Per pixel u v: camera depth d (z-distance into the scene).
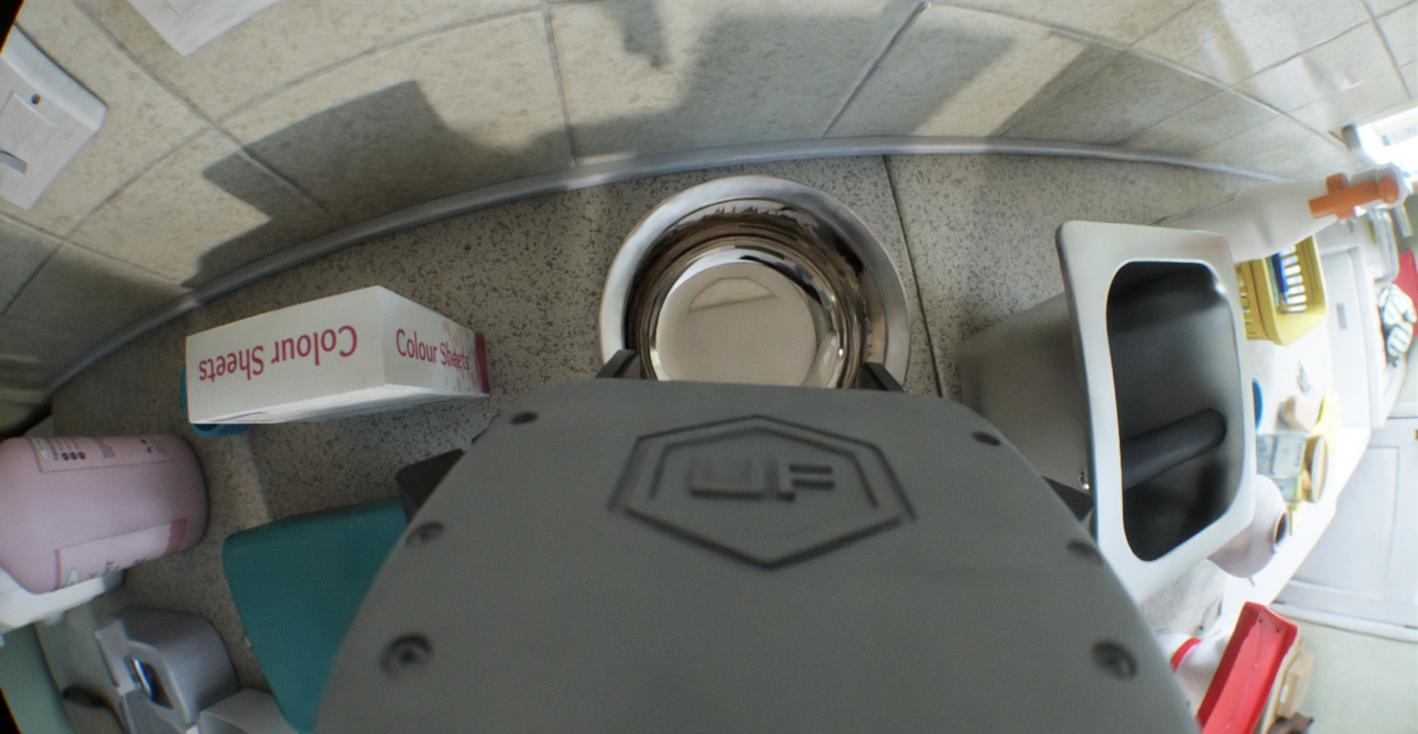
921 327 0.335
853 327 0.298
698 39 0.186
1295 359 0.508
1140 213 0.411
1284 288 0.430
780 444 0.082
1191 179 0.449
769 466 0.075
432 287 0.257
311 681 0.155
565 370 0.276
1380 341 0.740
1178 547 0.200
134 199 0.090
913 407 0.102
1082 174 0.391
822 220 0.257
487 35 0.142
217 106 0.093
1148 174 0.422
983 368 0.299
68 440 0.072
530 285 0.274
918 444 0.085
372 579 0.174
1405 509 0.915
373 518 0.179
